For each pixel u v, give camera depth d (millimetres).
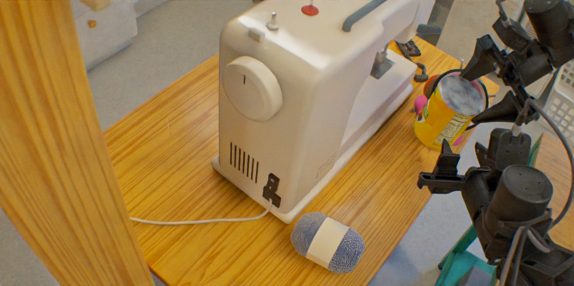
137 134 748
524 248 447
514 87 615
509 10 1800
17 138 240
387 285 1423
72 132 281
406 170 774
